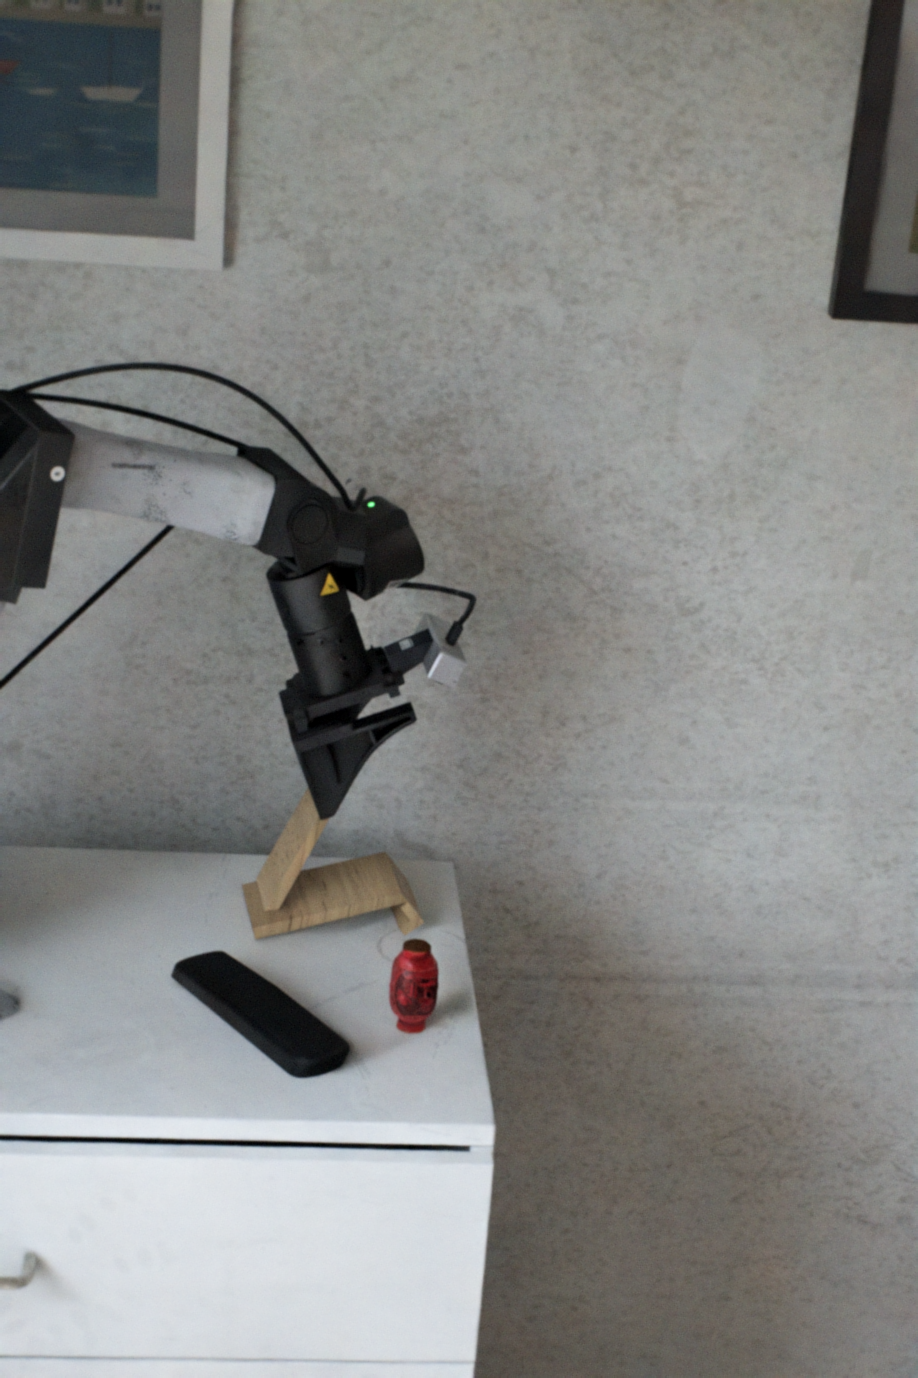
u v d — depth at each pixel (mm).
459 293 2150
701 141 2113
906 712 2352
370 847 2365
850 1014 2486
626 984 2450
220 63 2035
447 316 2158
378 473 2212
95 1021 1913
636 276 2157
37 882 2118
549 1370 2639
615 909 2414
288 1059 1857
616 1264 2589
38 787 2311
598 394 2198
